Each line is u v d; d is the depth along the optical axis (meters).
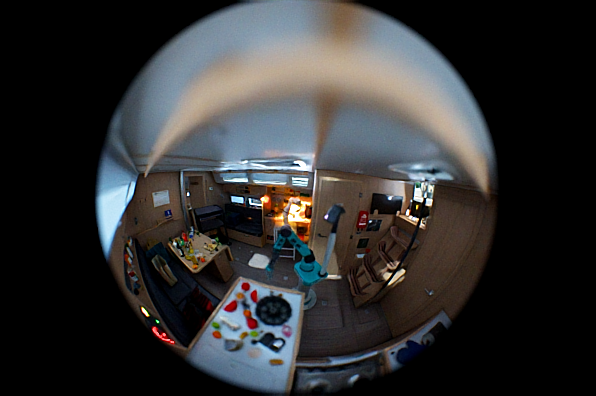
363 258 1.297
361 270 1.269
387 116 0.106
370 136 0.208
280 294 0.583
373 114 0.119
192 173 1.646
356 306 0.804
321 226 1.470
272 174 2.193
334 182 1.348
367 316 0.584
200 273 1.052
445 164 0.105
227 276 1.215
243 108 0.136
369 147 0.286
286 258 2.125
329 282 1.449
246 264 1.731
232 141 0.315
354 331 0.411
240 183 2.421
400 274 0.635
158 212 0.765
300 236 2.639
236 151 0.475
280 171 2.123
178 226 1.250
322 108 0.135
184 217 1.411
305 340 0.403
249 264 1.752
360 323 0.509
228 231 2.471
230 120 0.170
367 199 1.325
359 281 1.119
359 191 1.320
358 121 0.159
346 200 1.365
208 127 0.171
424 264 0.391
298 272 0.879
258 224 2.786
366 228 1.358
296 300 0.555
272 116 0.179
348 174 1.310
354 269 1.351
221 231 2.525
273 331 0.262
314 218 1.469
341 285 1.340
